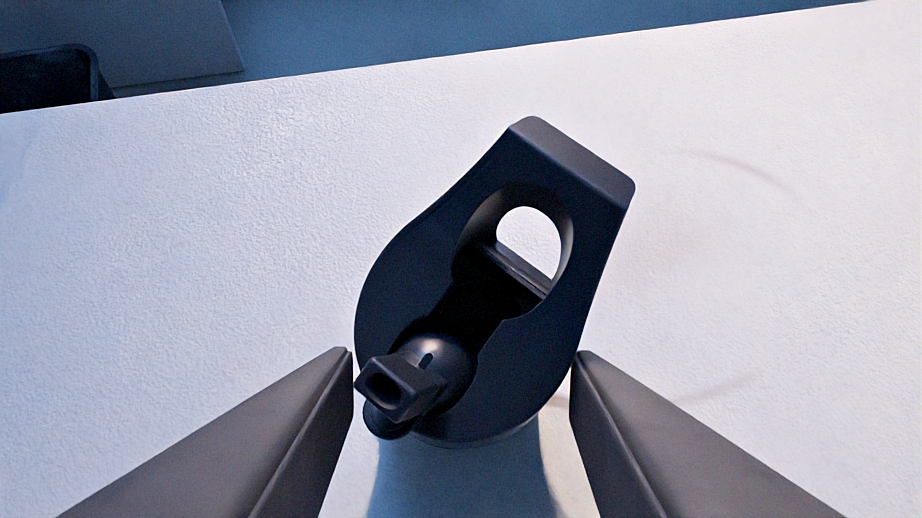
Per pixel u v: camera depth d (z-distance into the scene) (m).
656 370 0.207
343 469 0.191
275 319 0.209
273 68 1.369
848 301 0.219
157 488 0.089
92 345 0.203
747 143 0.244
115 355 0.202
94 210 0.223
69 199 0.224
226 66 1.335
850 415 0.203
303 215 0.225
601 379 0.137
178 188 0.227
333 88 0.247
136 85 1.338
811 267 0.224
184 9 1.186
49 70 1.050
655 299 0.217
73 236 0.218
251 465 0.097
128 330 0.206
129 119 0.238
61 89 1.089
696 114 0.249
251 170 0.231
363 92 0.247
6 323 0.205
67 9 1.137
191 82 1.346
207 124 0.239
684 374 0.206
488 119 0.244
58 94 1.097
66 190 0.225
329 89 0.247
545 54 0.258
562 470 0.193
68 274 0.213
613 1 1.483
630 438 0.110
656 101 0.251
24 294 0.209
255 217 0.224
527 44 1.421
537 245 0.223
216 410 0.196
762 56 0.262
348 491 0.188
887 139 0.247
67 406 0.195
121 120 0.238
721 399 0.203
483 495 0.189
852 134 0.247
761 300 0.218
